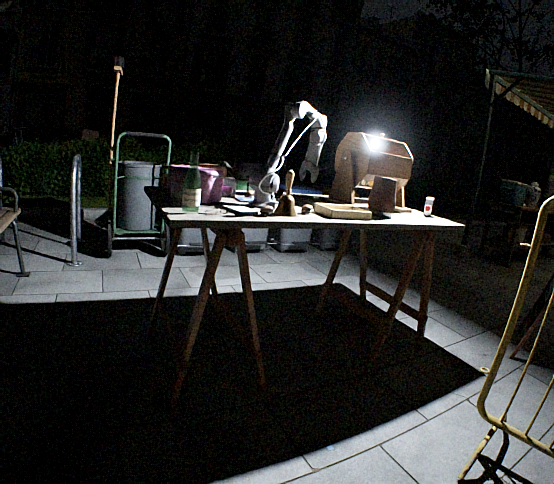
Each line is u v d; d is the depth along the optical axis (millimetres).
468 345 2006
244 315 2107
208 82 18088
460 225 1695
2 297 1759
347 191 1704
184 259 2926
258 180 1371
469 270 3719
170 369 1486
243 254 1213
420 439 1215
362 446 1172
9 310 1645
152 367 1475
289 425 1253
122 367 1431
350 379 1592
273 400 1389
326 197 1826
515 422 1295
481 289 3108
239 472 1005
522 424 1278
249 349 1424
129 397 1257
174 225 1012
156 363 1510
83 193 4279
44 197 4039
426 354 1872
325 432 1233
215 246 1175
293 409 1347
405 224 1479
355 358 1778
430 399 1471
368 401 1438
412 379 1624
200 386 1409
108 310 1893
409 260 1699
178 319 1939
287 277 2842
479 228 7163
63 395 1173
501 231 7295
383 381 1594
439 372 1697
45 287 2003
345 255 3692
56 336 1537
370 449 1160
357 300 2549
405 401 1453
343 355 1796
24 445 889
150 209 2805
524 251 5331
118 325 1760
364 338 2000
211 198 1310
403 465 1082
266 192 1379
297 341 1888
